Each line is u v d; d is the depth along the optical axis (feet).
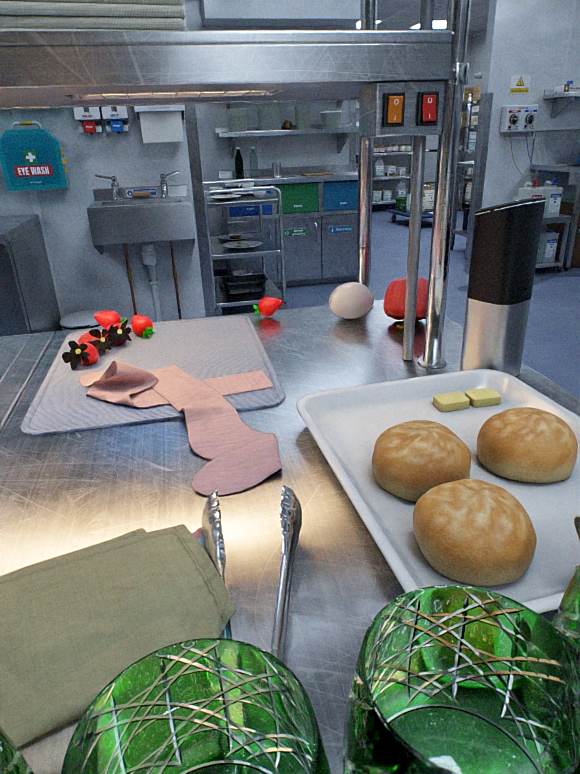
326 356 2.625
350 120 15.536
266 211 14.692
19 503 1.625
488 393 2.089
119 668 1.040
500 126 16.464
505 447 1.604
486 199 17.348
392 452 1.548
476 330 2.255
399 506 1.533
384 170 30.309
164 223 8.606
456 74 1.981
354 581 1.294
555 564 1.308
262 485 1.666
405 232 23.841
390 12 23.081
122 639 1.114
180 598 1.205
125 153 9.181
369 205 3.073
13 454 1.886
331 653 1.116
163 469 1.767
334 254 15.557
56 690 1.013
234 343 2.809
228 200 11.569
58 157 8.937
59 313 9.820
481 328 2.233
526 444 1.577
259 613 1.217
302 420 2.040
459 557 1.219
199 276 10.253
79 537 1.474
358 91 2.443
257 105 14.878
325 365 2.522
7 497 1.655
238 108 14.813
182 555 1.343
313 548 1.403
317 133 14.511
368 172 2.997
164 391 2.262
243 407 2.134
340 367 2.494
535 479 1.589
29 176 8.672
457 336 2.817
